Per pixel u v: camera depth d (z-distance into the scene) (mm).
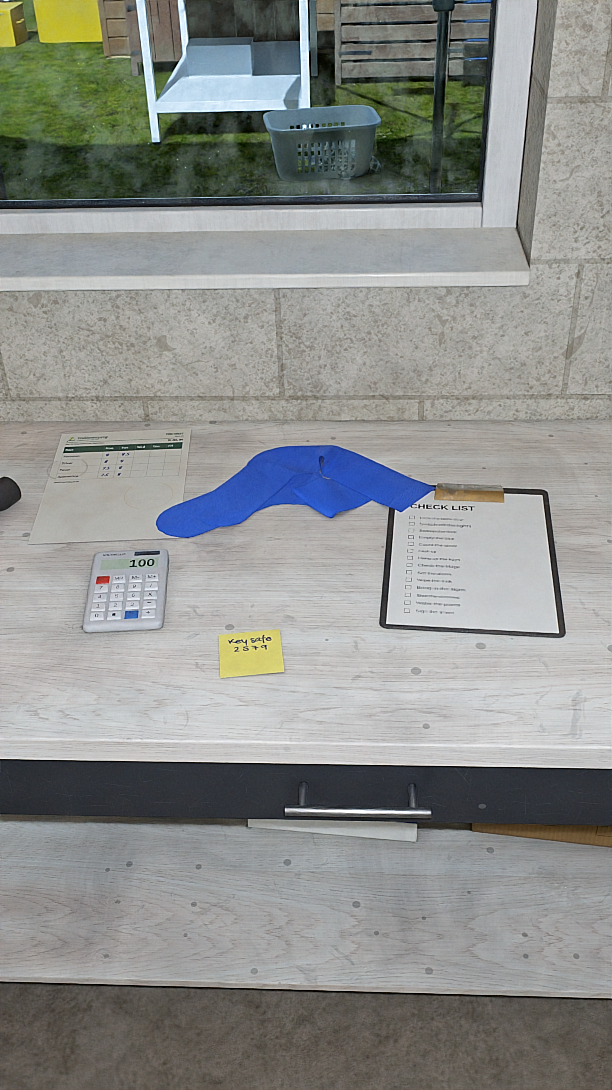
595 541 1415
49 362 1661
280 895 1735
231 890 1745
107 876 1775
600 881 1737
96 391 1689
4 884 1769
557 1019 1763
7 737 1161
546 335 1593
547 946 1645
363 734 1148
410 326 1594
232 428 1686
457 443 1628
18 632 1302
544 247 1510
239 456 1617
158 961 1646
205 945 1665
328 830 1823
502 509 1474
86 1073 1715
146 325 1614
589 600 1317
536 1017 1767
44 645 1281
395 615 1299
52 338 1635
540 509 1471
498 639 1264
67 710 1191
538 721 1155
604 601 1315
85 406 1707
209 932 1684
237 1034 1759
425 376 1644
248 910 1714
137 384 1678
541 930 1668
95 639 1287
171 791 1247
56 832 1852
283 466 1579
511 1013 1774
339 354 1628
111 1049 1746
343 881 1753
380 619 1296
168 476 1576
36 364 1664
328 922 1692
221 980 1617
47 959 1654
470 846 1801
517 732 1143
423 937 1665
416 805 1195
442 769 1200
